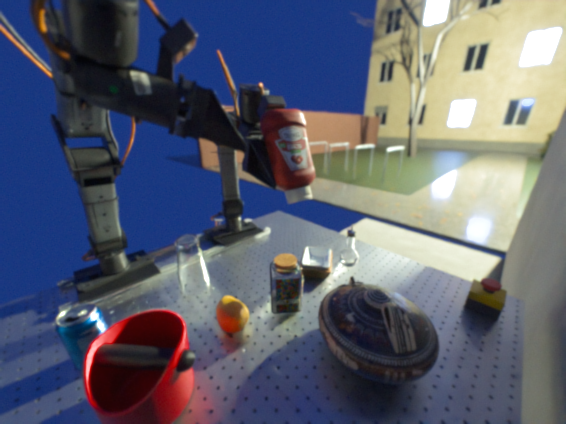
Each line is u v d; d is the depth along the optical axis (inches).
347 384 16.40
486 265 90.73
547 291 26.38
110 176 19.44
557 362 17.81
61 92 13.22
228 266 30.05
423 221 133.04
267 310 22.93
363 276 28.18
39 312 22.61
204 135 12.98
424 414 14.72
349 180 233.76
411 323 16.39
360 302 17.75
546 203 47.54
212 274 28.43
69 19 8.41
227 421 14.33
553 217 36.82
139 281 25.77
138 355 13.67
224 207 34.28
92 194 19.29
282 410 14.89
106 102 10.66
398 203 163.77
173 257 32.04
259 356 18.36
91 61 9.84
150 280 27.22
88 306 17.15
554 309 22.33
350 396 15.68
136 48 10.05
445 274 28.63
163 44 10.85
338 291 20.14
